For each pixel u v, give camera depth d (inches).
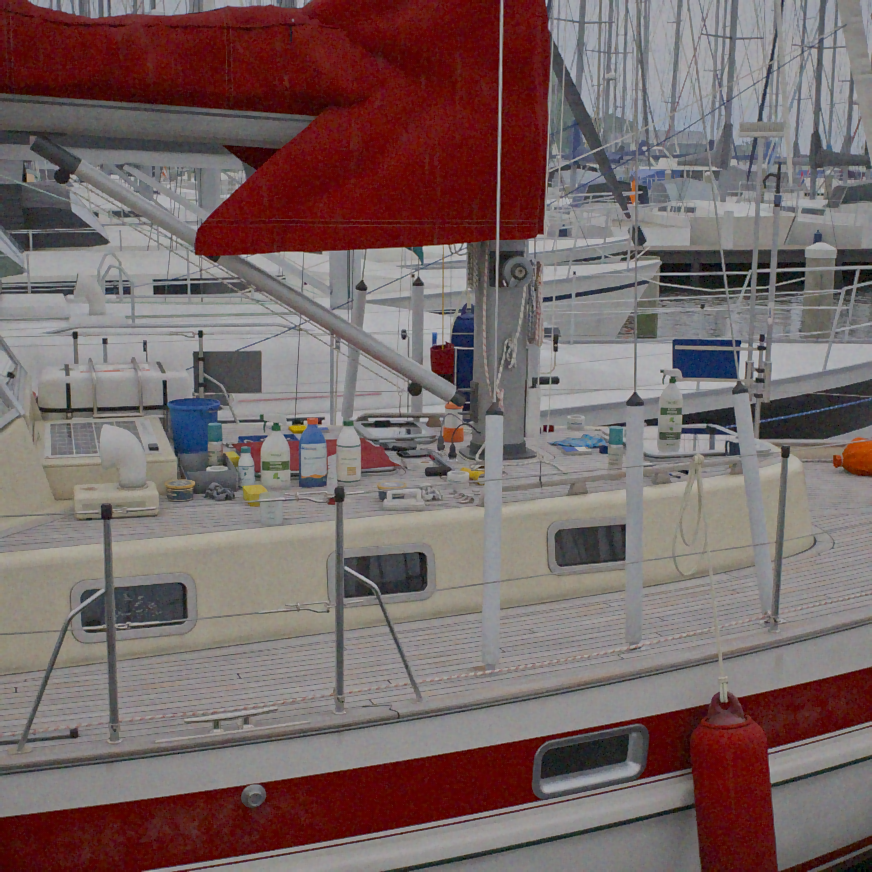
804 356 432.14
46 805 137.53
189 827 142.94
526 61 198.15
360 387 360.20
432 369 241.42
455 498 191.28
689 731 166.79
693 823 171.35
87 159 369.71
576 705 158.36
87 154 368.87
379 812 150.70
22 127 190.11
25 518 177.93
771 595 180.79
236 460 208.57
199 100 194.54
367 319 381.12
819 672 175.46
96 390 219.71
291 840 147.40
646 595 192.40
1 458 176.97
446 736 151.99
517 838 156.75
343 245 197.15
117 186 195.86
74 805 138.41
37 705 137.63
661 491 198.53
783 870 186.82
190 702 152.73
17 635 160.74
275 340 355.99
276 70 194.30
